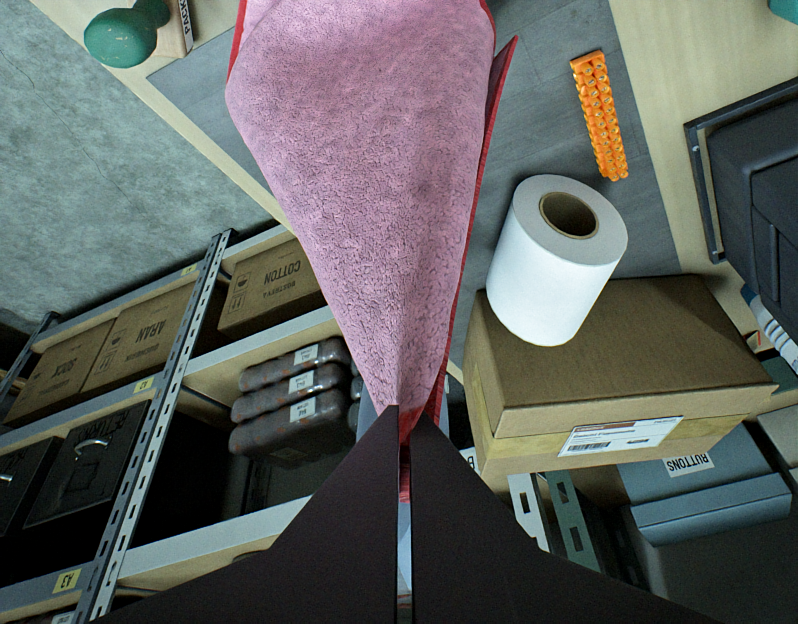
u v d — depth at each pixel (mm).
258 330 1365
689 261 416
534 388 335
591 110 286
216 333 1509
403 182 135
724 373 348
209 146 288
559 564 52
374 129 160
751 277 358
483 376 377
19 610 952
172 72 254
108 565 910
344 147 159
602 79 267
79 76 1240
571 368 347
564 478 670
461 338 457
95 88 1266
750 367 353
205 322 1486
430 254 111
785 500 610
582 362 351
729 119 316
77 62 1215
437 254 110
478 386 395
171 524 1323
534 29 259
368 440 79
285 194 161
